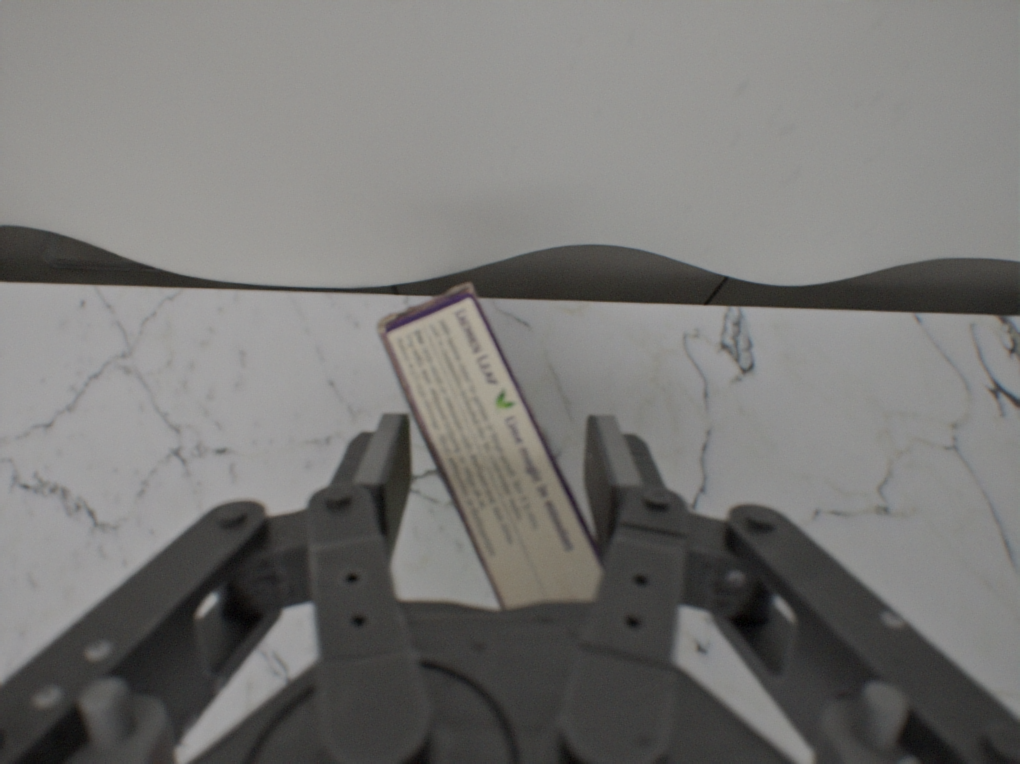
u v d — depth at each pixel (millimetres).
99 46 127
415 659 76
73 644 87
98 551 213
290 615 207
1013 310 575
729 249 223
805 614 97
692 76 155
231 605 116
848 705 88
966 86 137
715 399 227
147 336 234
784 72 147
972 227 216
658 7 136
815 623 95
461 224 207
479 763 73
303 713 79
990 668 202
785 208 192
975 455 221
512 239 229
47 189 197
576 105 164
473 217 205
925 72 135
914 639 90
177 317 236
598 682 73
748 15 135
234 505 116
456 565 212
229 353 232
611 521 132
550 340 233
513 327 235
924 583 210
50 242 515
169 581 99
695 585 119
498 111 159
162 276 601
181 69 132
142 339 234
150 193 182
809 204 188
